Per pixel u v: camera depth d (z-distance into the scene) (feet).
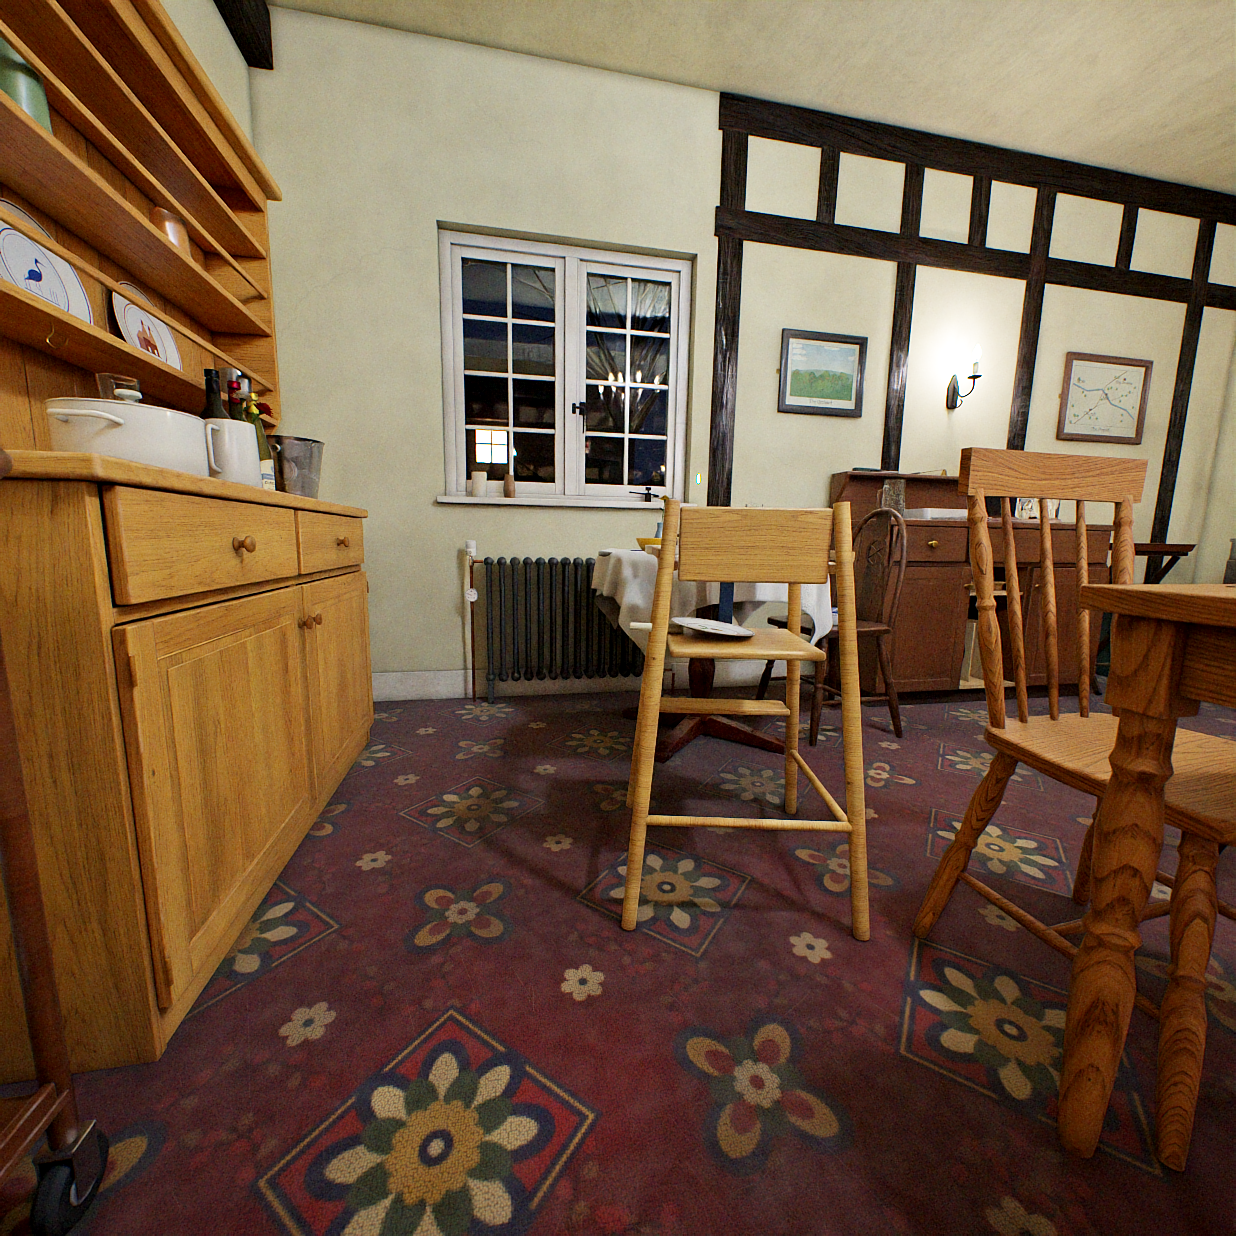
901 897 3.899
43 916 1.839
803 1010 2.942
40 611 2.224
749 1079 2.558
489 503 8.137
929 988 3.099
